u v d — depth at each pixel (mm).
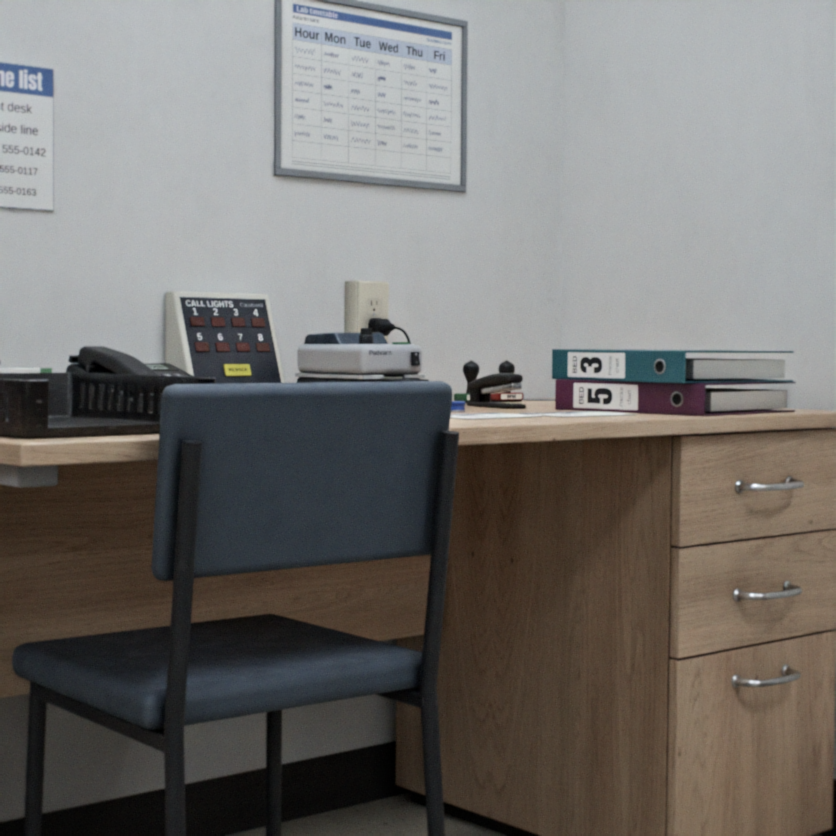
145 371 2283
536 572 2592
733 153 2832
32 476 1731
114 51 2497
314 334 2618
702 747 2411
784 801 2553
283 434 1774
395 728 2935
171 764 1716
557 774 2566
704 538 2394
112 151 2502
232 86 2643
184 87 2583
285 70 2709
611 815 2476
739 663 2462
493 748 2683
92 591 2323
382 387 1855
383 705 2914
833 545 2612
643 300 3006
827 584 2605
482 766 2706
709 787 2426
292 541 1807
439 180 2946
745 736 2479
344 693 1889
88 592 2319
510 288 3081
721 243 2858
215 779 2675
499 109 3042
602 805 2490
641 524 2413
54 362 2451
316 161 2759
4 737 2423
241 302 2624
